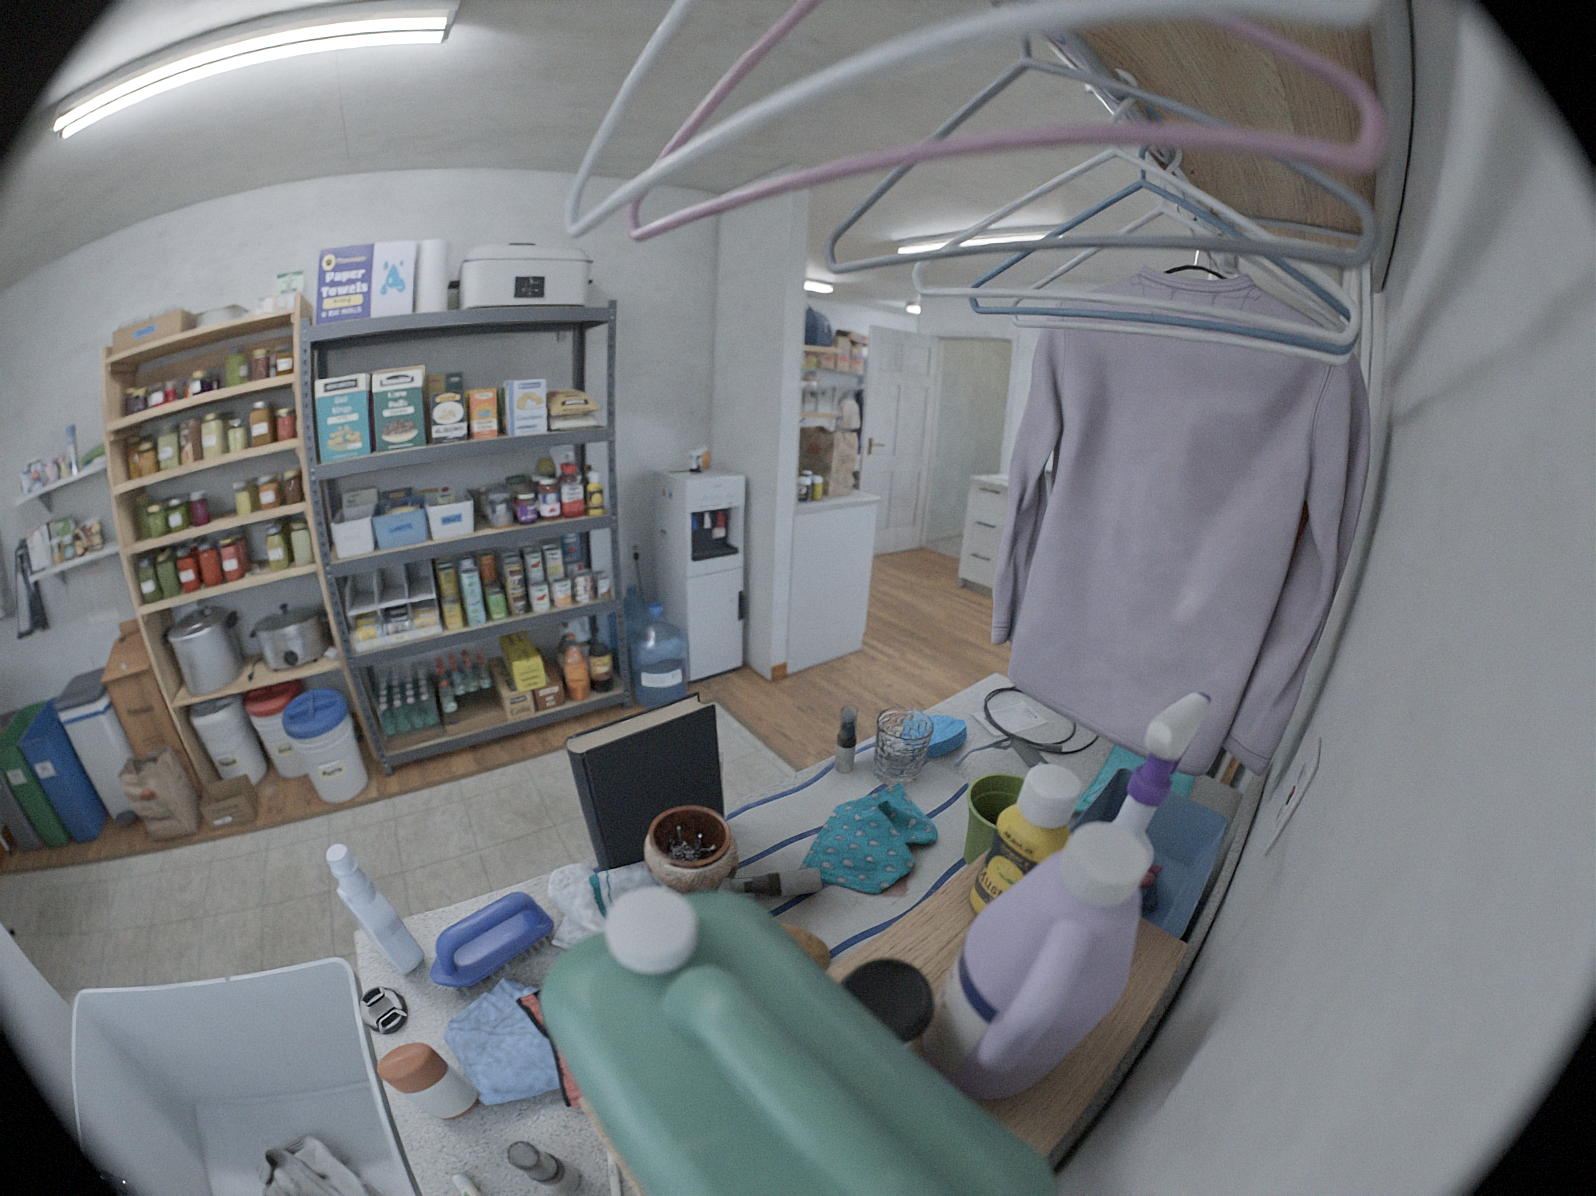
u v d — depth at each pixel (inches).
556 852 66.31
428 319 59.26
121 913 26.19
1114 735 27.46
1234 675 21.24
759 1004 6.57
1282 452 18.04
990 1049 8.17
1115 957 8.73
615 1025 7.17
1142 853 9.20
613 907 8.82
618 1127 5.55
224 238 41.84
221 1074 10.50
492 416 71.01
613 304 75.23
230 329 44.70
